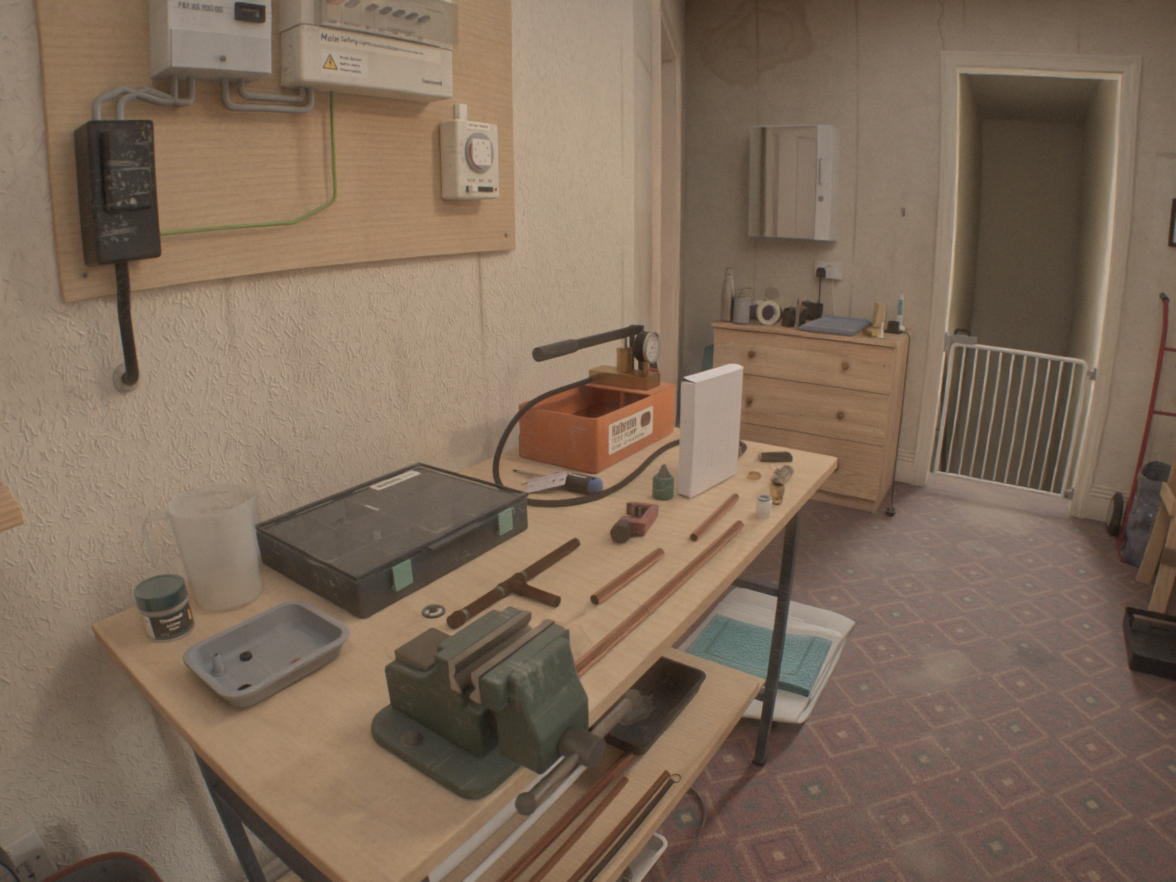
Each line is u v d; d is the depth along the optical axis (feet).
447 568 3.102
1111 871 3.713
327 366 3.566
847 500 10.301
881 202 10.289
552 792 4.112
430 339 4.157
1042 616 7.024
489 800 1.824
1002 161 19.705
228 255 2.920
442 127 3.794
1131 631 6.454
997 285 20.952
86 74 2.180
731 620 7.200
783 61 10.505
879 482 9.895
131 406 2.701
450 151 3.806
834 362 9.782
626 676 2.399
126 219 2.305
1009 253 20.427
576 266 5.270
